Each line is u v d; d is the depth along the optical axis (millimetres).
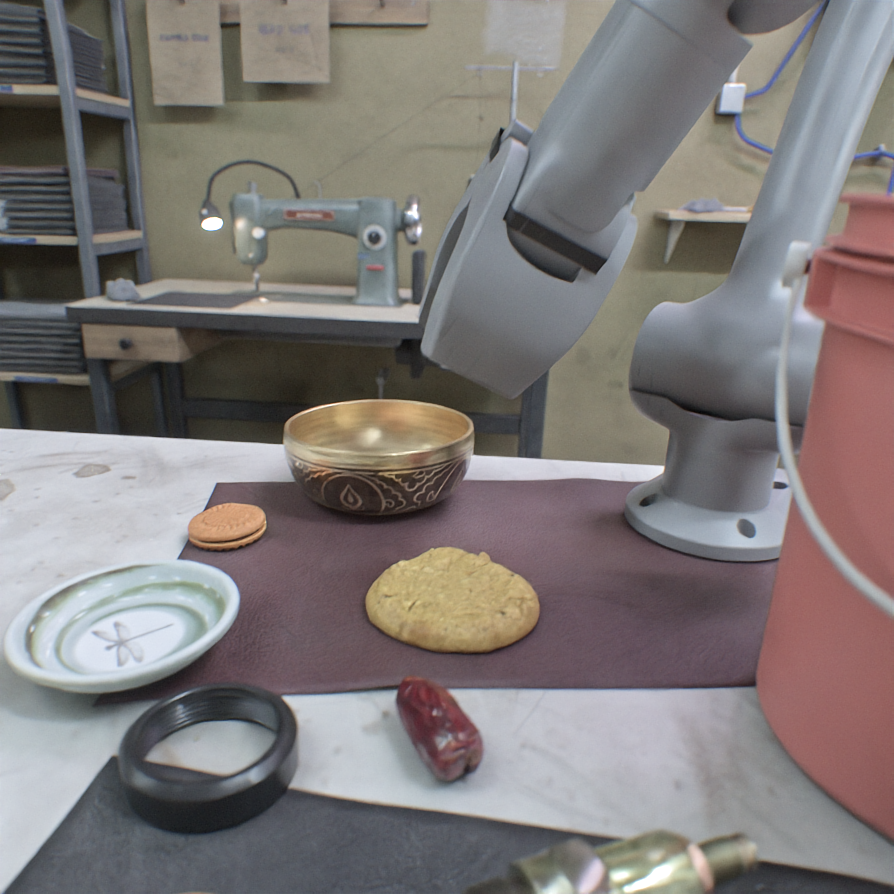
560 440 2306
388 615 340
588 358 2206
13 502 471
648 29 314
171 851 226
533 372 399
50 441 583
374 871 222
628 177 350
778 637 274
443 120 2011
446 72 1968
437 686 280
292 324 1657
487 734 282
